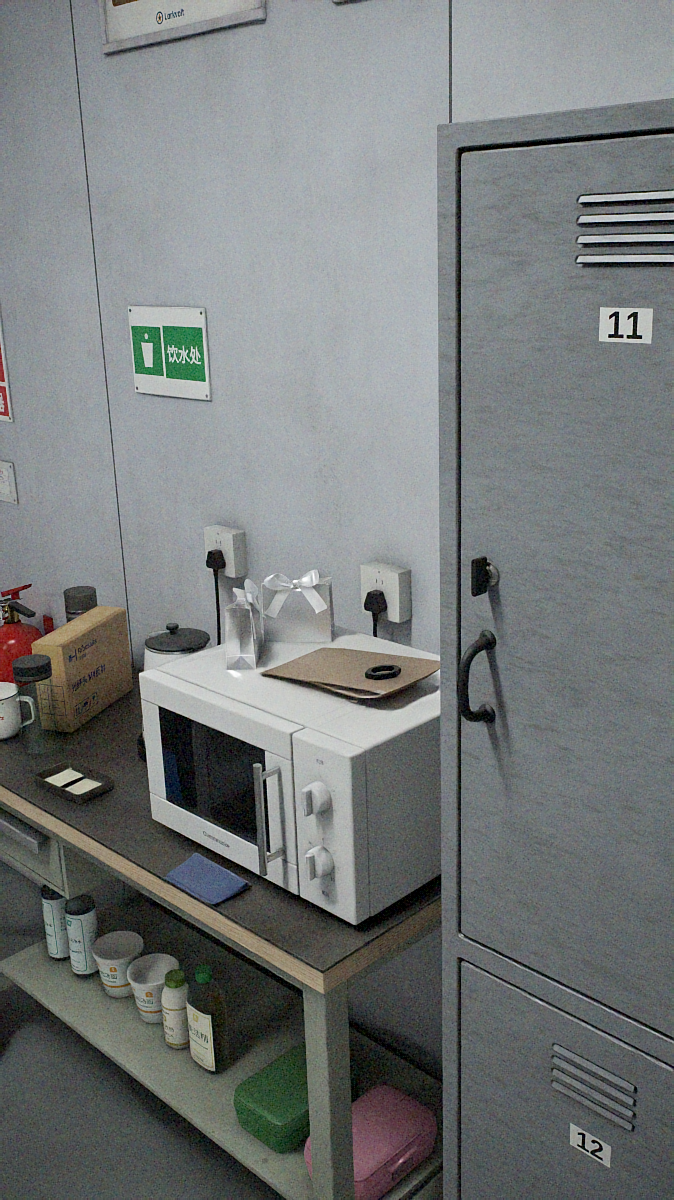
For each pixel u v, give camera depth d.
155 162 2.115
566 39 1.486
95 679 2.300
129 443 2.391
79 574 2.658
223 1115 2.059
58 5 2.203
